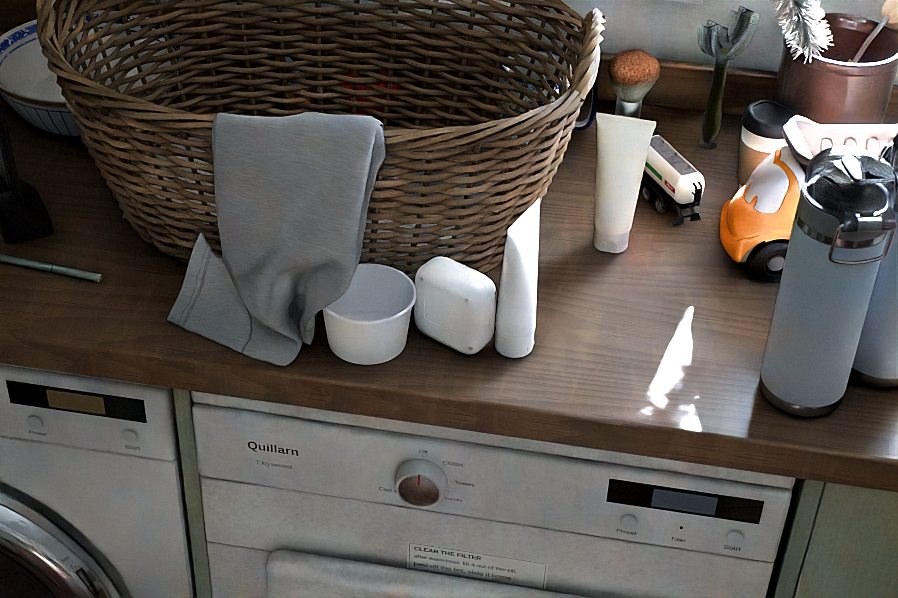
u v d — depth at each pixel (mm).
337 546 1511
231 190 1298
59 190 1574
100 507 1564
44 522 1572
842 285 1203
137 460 1507
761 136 1537
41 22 1391
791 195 1415
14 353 1378
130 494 1542
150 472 1515
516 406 1307
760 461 1293
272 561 1501
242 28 1612
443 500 1434
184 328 1380
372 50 1624
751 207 1437
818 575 1431
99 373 1374
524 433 1323
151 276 1450
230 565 1561
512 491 1409
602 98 1780
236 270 1335
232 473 1465
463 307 1321
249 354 1349
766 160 1442
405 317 1333
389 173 1299
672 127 1734
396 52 1615
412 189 1319
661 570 1445
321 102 1653
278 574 1498
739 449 1288
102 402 1456
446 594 1475
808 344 1248
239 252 1328
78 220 1527
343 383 1327
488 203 1367
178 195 1372
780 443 1279
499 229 1421
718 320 1422
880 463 1269
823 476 1290
